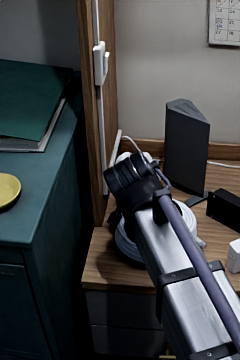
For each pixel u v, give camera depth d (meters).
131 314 0.947
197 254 0.476
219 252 0.941
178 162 1.062
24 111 0.860
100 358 1.126
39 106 0.882
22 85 0.941
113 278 0.894
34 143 0.807
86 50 0.755
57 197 0.773
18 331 0.795
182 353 0.462
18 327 0.785
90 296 0.923
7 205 0.676
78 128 0.907
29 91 0.925
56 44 1.066
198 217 1.030
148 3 0.975
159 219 0.578
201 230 0.996
